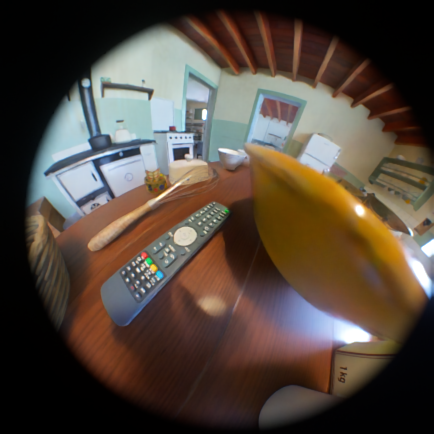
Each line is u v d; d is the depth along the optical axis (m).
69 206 0.360
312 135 1.059
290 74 0.776
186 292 0.088
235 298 0.096
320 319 0.083
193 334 0.061
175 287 0.088
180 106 1.108
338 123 0.973
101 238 0.074
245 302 0.095
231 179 0.323
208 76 1.000
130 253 0.094
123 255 0.088
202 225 0.135
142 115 0.670
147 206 0.127
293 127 1.429
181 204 0.182
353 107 0.631
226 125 1.926
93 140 0.280
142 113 0.653
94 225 0.092
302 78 0.748
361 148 0.968
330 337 0.063
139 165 0.685
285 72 0.780
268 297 0.102
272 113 3.123
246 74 1.014
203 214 0.149
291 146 1.692
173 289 0.086
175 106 1.042
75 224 0.073
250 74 0.996
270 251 0.071
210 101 1.575
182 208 0.175
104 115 0.334
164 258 0.090
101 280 0.058
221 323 0.075
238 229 0.172
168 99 0.844
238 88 1.268
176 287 0.089
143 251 0.087
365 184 1.250
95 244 0.067
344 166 1.355
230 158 0.340
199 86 1.674
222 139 2.197
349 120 0.825
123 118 0.515
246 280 0.114
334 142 1.218
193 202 0.195
